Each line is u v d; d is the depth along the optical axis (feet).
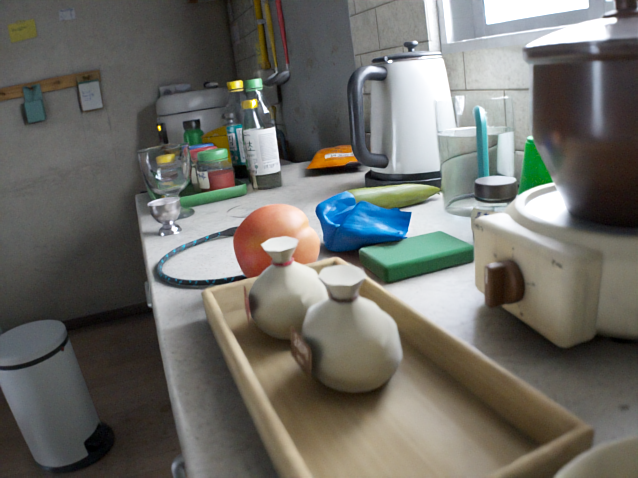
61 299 7.776
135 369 6.503
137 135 7.629
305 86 5.150
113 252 7.921
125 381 6.221
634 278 0.879
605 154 0.925
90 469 4.581
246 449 0.852
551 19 2.390
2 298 7.408
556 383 0.898
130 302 8.215
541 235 1.043
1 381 4.285
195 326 1.367
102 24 7.019
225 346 1.065
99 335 7.642
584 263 0.902
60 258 7.626
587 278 0.911
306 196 2.781
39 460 4.572
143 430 5.179
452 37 2.958
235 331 1.268
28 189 7.202
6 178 7.038
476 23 2.958
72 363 4.670
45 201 7.341
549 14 2.393
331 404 0.923
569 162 1.018
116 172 7.646
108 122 7.419
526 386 0.762
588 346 0.996
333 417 0.884
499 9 2.769
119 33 7.145
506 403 0.803
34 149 7.100
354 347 0.900
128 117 7.512
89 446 4.875
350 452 0.787
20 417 4.386
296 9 4.888
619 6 0.976
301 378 1.023
